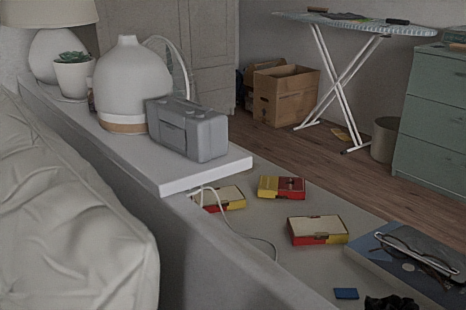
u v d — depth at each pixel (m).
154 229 0.569
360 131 3.136
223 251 0.432
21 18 0.790
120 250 0.346
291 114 3.228
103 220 0.370
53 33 0.858
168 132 0.584
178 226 0.502
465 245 1.926
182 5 2.795
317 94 3.317
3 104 0.664
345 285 0.686
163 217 0.531
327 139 3.011
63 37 0.865
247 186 0.974
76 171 0.459
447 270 0.638
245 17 3.759
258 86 3.184
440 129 2.182
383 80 2.863
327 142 2.963
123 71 0.607
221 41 3.096
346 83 3.113
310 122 3.232
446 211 2.179
